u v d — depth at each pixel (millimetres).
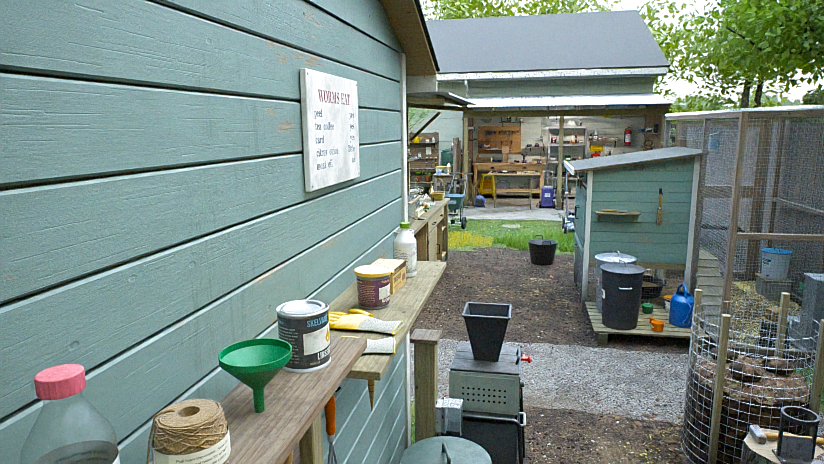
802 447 2343
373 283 1512
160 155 842
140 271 805
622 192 5262
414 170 14668
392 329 1345
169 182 865
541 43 15124
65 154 669
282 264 1286
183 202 902
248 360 809
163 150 849
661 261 5307
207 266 975
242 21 1072
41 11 631
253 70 1120
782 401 2733
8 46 592
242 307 1100
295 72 1321
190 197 920
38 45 628
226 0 1014
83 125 695
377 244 2099
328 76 1488
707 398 2905
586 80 13680
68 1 668
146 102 808
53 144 652
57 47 654
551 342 4751
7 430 603
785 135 6253
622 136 13750
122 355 778
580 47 14527
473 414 2670
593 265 5446
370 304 1527
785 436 2357
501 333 2688
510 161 14412
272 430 742
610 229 5347
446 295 6116
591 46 14510
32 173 625
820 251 5449
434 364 2322
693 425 3044
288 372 917
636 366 4265
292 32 1298
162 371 860
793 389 2683
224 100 1016
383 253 2188
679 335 4557
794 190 6009
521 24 16874
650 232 5278
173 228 878
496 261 7616
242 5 1070
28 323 625
